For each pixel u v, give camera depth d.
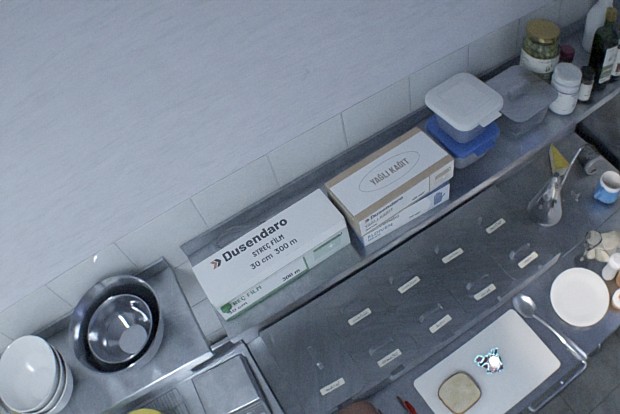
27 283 1.026
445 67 1.262
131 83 0.853
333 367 1.458
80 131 0.861
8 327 1.078
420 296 1.536
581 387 2.093
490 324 1.511
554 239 1.628
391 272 1.603
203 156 1.060
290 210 1.128
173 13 0.804
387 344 1.468
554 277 1.550
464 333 1.513
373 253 1.146
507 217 1.632
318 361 1.452
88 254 1.072
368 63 1.119
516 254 1.548
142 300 1.094
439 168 1.089
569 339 1.406
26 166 0.842
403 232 1.160
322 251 1.129
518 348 1.430
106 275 1.145
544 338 1.442
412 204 1.125
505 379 1.384
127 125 0.908
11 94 0.736
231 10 0.857
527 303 1.516
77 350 1.032
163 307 1.163
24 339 1.031
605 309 1.424
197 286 1.359
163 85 0.892
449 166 1.106
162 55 0.849
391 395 1.447
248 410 1.462
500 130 1.265
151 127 0.941
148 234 1.128
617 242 1.544
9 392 0.981
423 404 1.411
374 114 1.248
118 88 0.846
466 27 1.198
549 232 1.648
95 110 0.850
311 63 1.036
